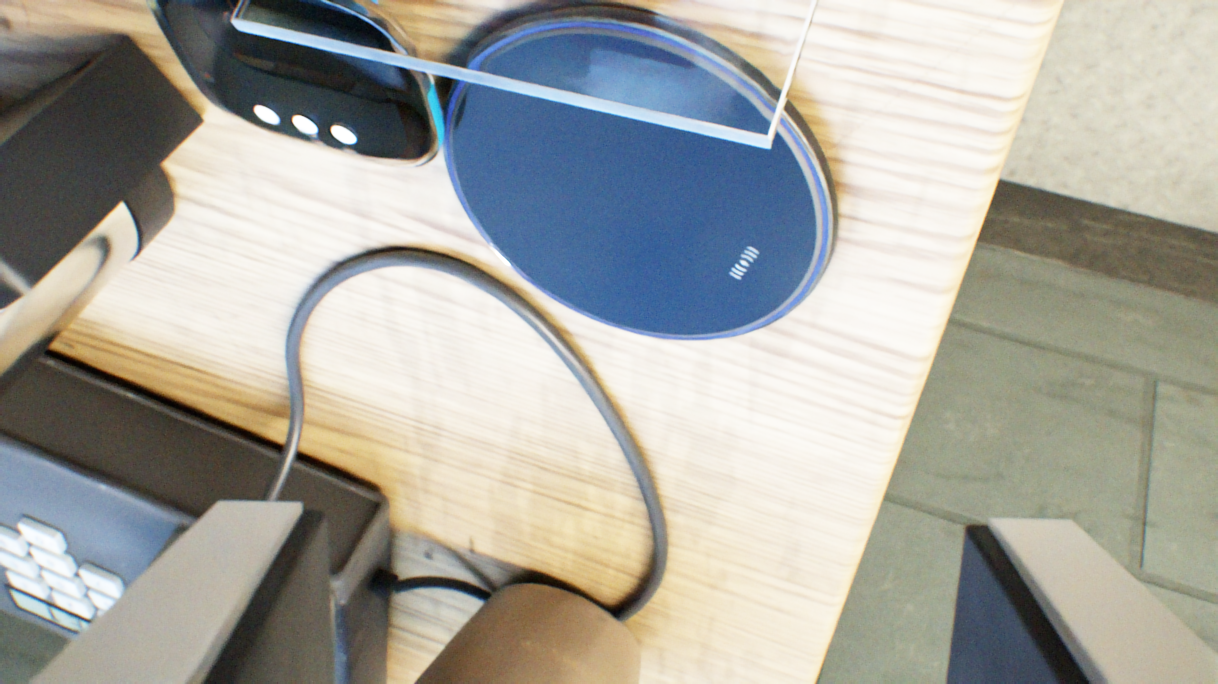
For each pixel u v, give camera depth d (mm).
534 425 378
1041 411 962
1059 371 991
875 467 332
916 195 258
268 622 79
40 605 554
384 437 418
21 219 285
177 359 430
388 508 437
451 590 466
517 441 389
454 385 378
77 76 305
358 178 321
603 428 366
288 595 84
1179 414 964
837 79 243
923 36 229
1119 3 980
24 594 548
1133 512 899
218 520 91
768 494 360
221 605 78
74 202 295
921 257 270
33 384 446
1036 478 917
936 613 837
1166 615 80
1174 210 1105
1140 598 82
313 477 441
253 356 410
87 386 449
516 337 348
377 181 319
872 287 282
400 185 316
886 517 889
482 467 409
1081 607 80
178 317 408
